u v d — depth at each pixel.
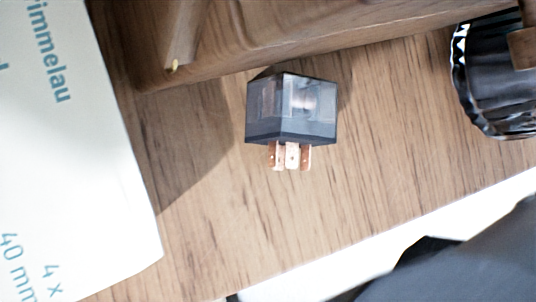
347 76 0.308
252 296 0.929
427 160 0.333
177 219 0.256
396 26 0.224
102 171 0.190
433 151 0.336
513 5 0.268
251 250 0.273
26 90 0.180
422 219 0.613
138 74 0.230
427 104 0.336
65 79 0.186
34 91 0.181
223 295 0.265
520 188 0.509
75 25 0.189
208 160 0.265
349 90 0.308
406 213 0.322
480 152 0.357
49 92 0.183
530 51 0.181
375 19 0.172
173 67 0.189
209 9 0.179
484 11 0.262
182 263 0.256
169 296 0.251
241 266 0.270
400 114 0.325
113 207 0.191
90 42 0.191
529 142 0.384
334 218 0.297
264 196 0.278
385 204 0.315
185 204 0.258
